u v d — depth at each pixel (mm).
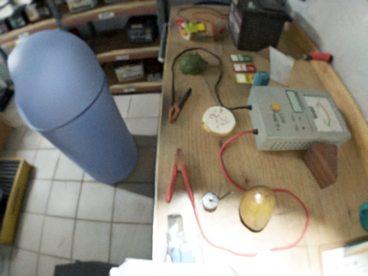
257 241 354
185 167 422
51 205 1228
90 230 1154
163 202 401
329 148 389
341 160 445
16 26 1058
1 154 1453
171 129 499
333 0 474
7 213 1045
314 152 396
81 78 651
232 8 697
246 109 534
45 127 676
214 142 478
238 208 392
